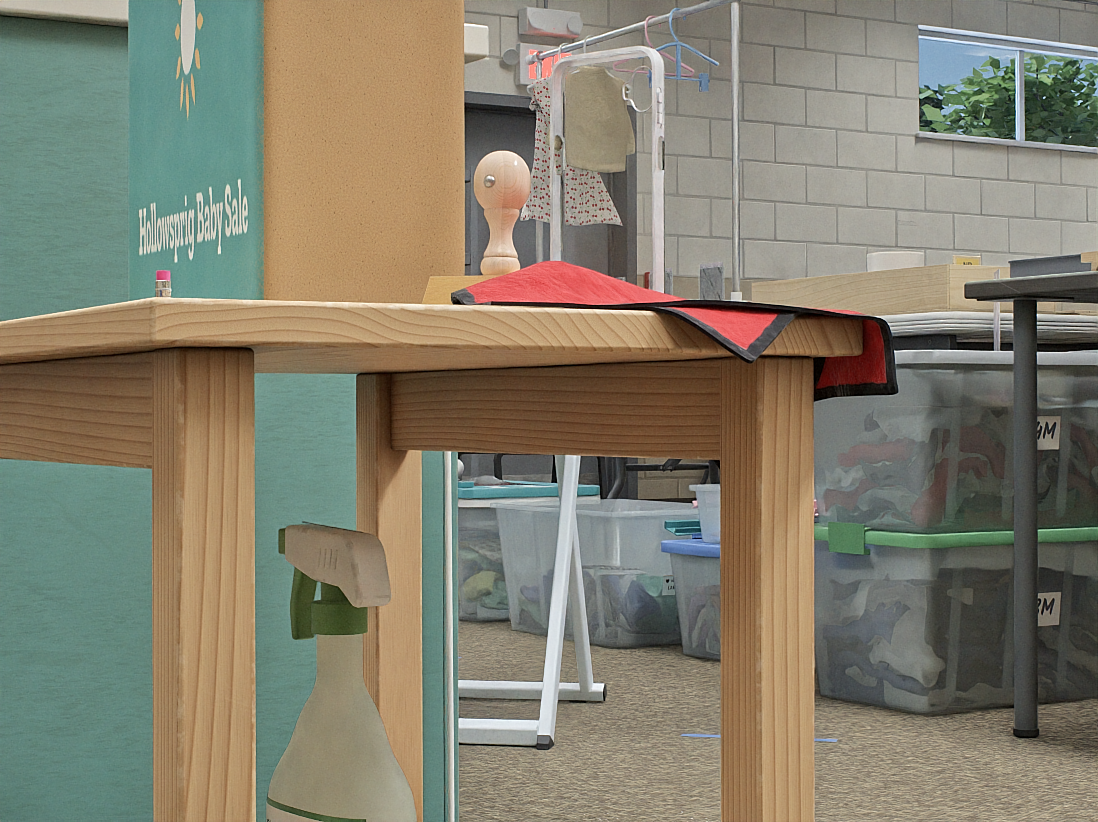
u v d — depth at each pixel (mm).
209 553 962
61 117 1788
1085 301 3361
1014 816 2608
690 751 3127
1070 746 3154
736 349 1060
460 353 1080
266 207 1254
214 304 943
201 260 1346
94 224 1803
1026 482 3236
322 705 1164
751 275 10380
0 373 1267
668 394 1227
